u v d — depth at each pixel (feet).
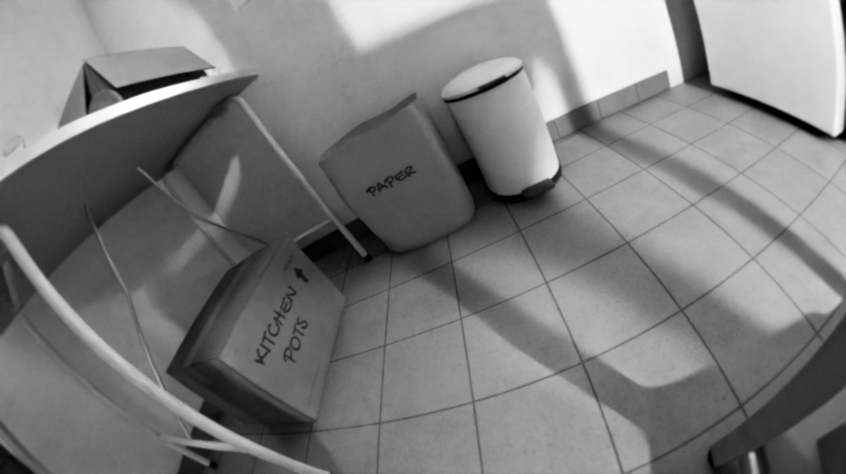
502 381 1.540
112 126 0.966
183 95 1.490
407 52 2.774
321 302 2.653
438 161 2.502
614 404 1.089
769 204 1.087
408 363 1.996
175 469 1.644
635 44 2.542
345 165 2.558
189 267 3.036
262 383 1.680
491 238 2.584
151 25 2.187
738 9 1.106
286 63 2.763
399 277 2.856
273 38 2.587
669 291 1.312
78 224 1.353
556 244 2.114
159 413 1.856
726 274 1.107
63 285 1.405
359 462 1.510
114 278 2.010
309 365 2.156
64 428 0.853
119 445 1.277
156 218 2.777
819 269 0.597
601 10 2.374
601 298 1.575
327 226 3.943
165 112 1.467
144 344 1.401
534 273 2.029
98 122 0.815
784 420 0.218
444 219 2.845
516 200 2.769
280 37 2.590
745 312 0.897
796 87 0.890
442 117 3.179
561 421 1.182
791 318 0.649
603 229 1.949
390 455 1.474
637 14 2.319
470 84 2.191
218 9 2.288
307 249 4.115
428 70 2.886
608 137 2.754
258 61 2.713
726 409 0.688
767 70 1.165
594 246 1.890
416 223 2.877
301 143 3.296
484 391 1.548
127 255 2.249
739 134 1.603
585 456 0.980
